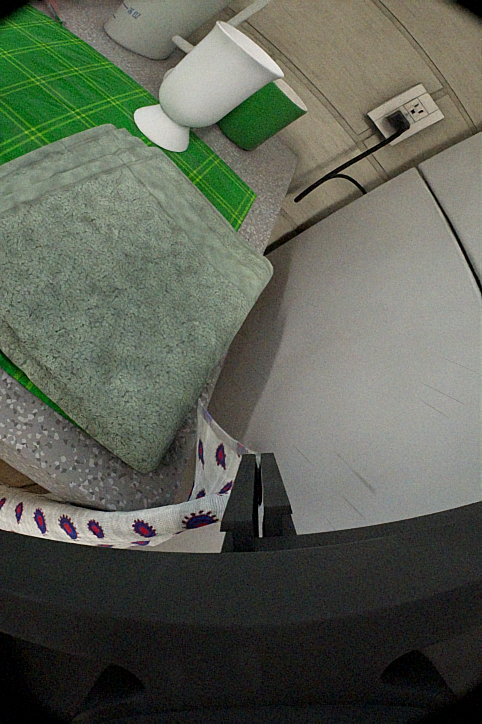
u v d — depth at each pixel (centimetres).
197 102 25.7
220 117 28.5
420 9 31.9
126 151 24.4
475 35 31.6
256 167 43.4
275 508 5.9
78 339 16.5
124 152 24.2
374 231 44.6
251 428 36.5
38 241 16.4
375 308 34.6
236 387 43.9
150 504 17.9
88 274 18.2
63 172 19.3
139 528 14.1
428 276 31.5
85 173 20.2
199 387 21.0
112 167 22.1
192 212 26.8
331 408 30.3
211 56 22.2
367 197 53.3
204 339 22.3
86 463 16.2
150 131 28.6
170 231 24.2
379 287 36.2
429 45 36.6
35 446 14.7
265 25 41.5
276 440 32.6
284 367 39.5
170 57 40.8
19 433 14.3
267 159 47.5
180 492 37.5
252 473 9.1
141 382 18.1
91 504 16.4
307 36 41.7
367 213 49.5
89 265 18.4
